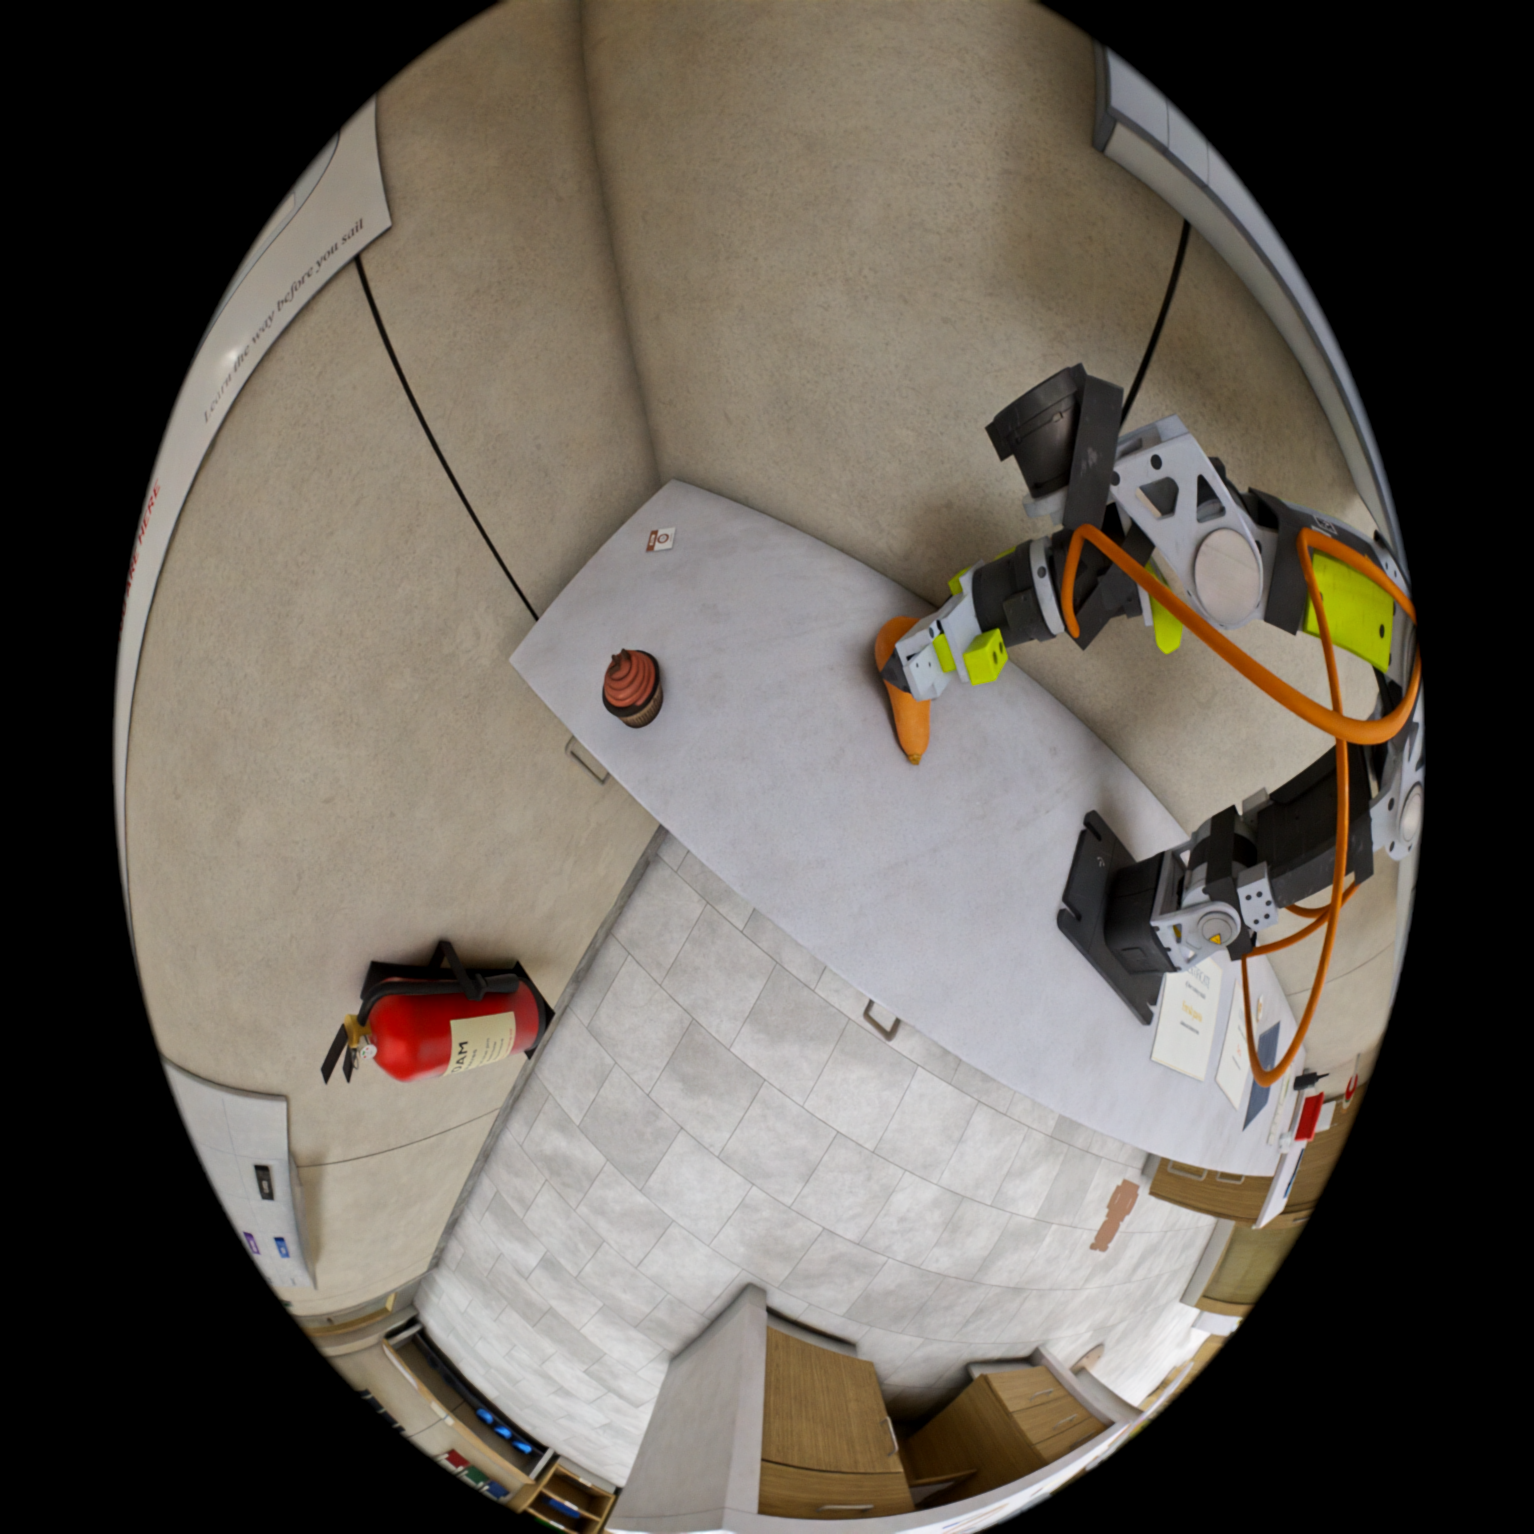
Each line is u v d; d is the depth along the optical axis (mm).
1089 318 104
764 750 340
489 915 559
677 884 1182
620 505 493
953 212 109
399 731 298
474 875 496
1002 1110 842
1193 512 70
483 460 272
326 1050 185
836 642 382
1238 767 173
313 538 121
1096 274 75
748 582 417
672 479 512
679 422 423
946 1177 778
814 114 78
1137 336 83
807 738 343
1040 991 247
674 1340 520
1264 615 50
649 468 505
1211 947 123
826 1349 453
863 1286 633
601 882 943
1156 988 213
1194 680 194
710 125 99
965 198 94
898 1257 671
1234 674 146
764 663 374
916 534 353
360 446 133
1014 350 164
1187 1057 171
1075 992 241
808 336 255
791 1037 1001
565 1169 798
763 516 464
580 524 445
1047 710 348
